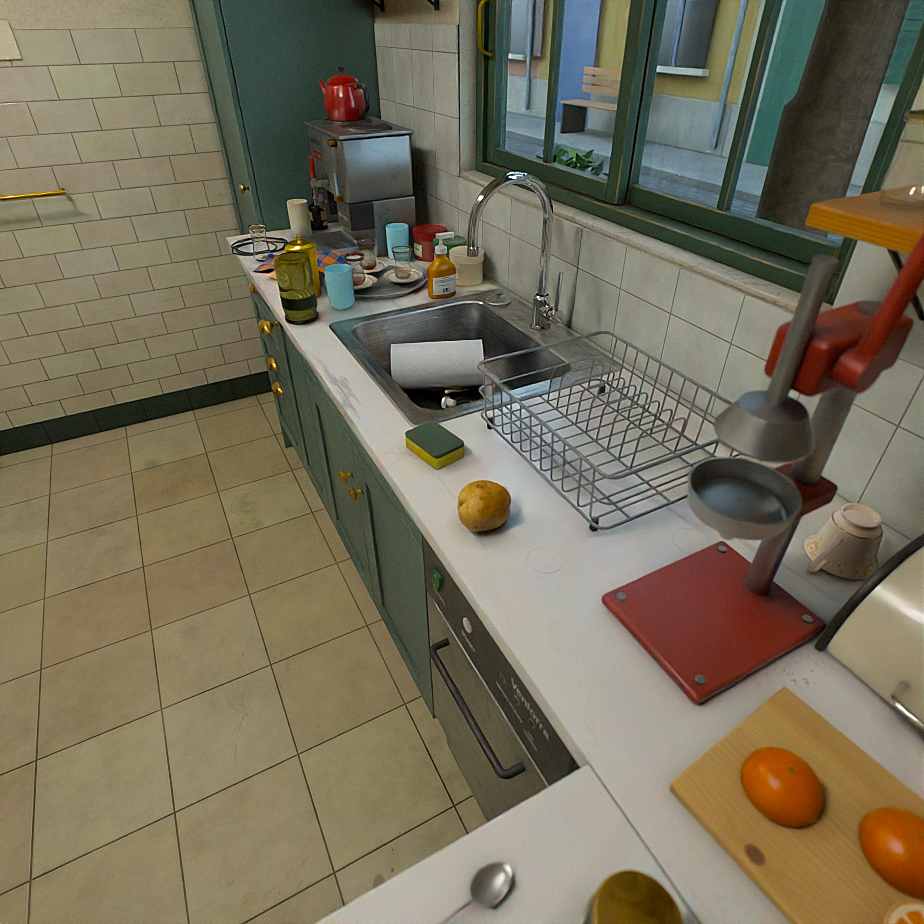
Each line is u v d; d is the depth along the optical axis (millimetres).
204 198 2435
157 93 2186
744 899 518
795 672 696
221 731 1588
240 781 1483
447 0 1550
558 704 665
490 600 784
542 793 589
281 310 1562
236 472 2491
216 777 1492
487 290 1669
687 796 571
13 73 1983
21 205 2174
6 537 2186
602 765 611
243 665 1749
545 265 1366
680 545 863
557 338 1413
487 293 1644
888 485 875
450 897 520
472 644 976
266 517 2266
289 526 2225
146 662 1759
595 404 1177
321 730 1588
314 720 1611
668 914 430
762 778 558
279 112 1965
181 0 2082
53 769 1510
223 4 1754
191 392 2836
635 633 726
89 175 2220
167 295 2563
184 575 2032
